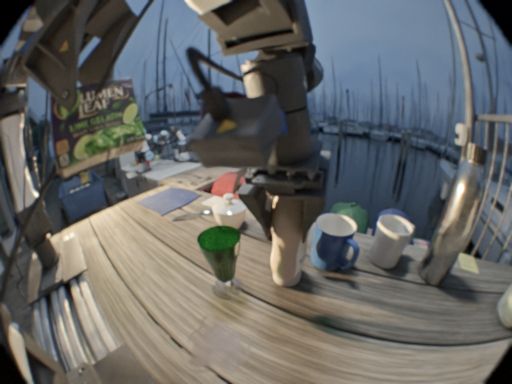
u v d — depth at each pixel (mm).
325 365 160
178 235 459
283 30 105
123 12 88
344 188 5648
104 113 107
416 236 2954
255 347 199
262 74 128
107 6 61
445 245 207
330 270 329
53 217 1849
